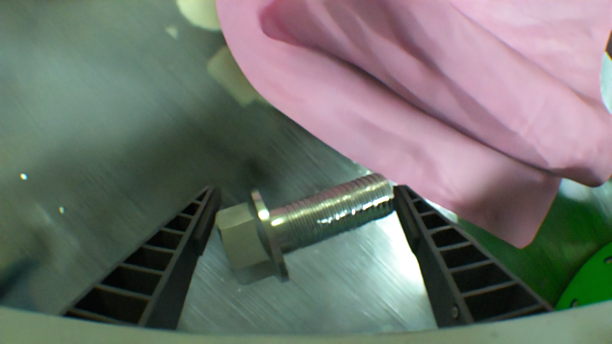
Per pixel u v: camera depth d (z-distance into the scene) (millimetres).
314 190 203
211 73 195
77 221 202
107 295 81
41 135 196
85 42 191
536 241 210
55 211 201
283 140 200
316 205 124
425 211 122
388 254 208
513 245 210
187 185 201
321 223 123
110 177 199
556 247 211
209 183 201
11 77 191
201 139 199
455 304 78
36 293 206
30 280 205
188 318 209
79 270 205
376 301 211
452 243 108
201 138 198
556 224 209
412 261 209
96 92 194
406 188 133
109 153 198
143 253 99
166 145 198
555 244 211
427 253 100
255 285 208
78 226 202
